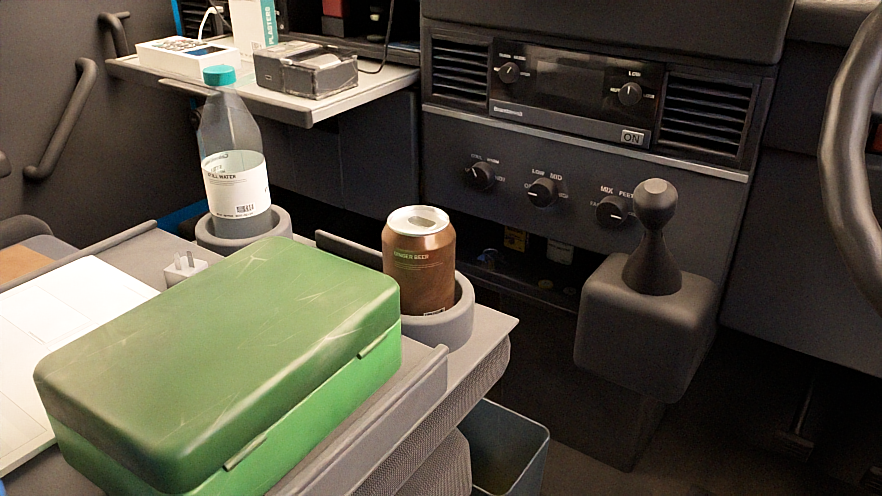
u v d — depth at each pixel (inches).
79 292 23.75
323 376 16.92
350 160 44.45
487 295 58.42
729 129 29.76
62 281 24.38
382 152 42.46
